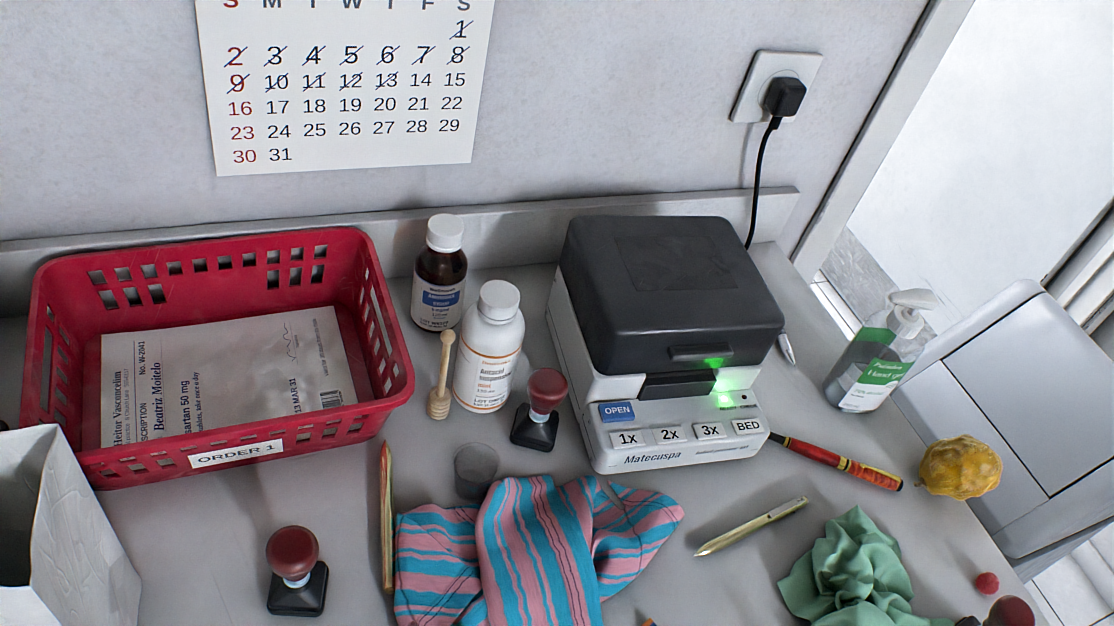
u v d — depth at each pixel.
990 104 1.782
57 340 0.583
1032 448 1.036
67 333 0.608
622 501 0.644
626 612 0.576
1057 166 1.639
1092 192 1.568
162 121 0.580
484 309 0.603
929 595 0.639
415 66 0.620
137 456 0.518
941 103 1.918
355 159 0.667
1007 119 1.744
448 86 0.645
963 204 1.895
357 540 0.572
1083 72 1.549
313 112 0.618
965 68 1.834
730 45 0.723
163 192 0.627
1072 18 1.553
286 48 0.569
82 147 0.571
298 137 0.630
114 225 0.633
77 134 0.561
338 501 0.592
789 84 0.746
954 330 1.164
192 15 0.529
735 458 0.691
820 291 2.371
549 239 0.813
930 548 0.675
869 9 0.747
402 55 0.608
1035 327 1.093
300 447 0.600
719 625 0.584
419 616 0.522
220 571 0.532
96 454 0.490
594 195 0.813
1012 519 1.017
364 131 0.649
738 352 0.660
